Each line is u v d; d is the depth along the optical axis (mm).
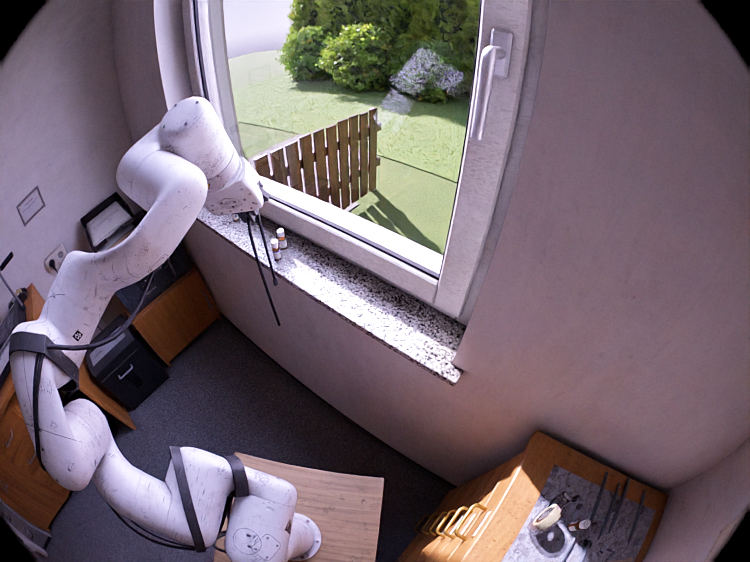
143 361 1355
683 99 135
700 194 176
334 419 1480
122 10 524
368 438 1418
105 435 272
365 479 655
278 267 817
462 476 1068
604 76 189
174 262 1403
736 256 161
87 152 973
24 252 812
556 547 377
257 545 313
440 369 630
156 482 298
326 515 591
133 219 1107
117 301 1508
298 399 1544
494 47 270
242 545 307
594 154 249
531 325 446
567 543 377
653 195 224
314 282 783
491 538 417
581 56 191
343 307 733
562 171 287
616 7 121
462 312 679
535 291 407
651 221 241
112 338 256
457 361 623
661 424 349
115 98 954
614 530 363
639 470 437
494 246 526
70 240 1084
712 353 231
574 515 417
